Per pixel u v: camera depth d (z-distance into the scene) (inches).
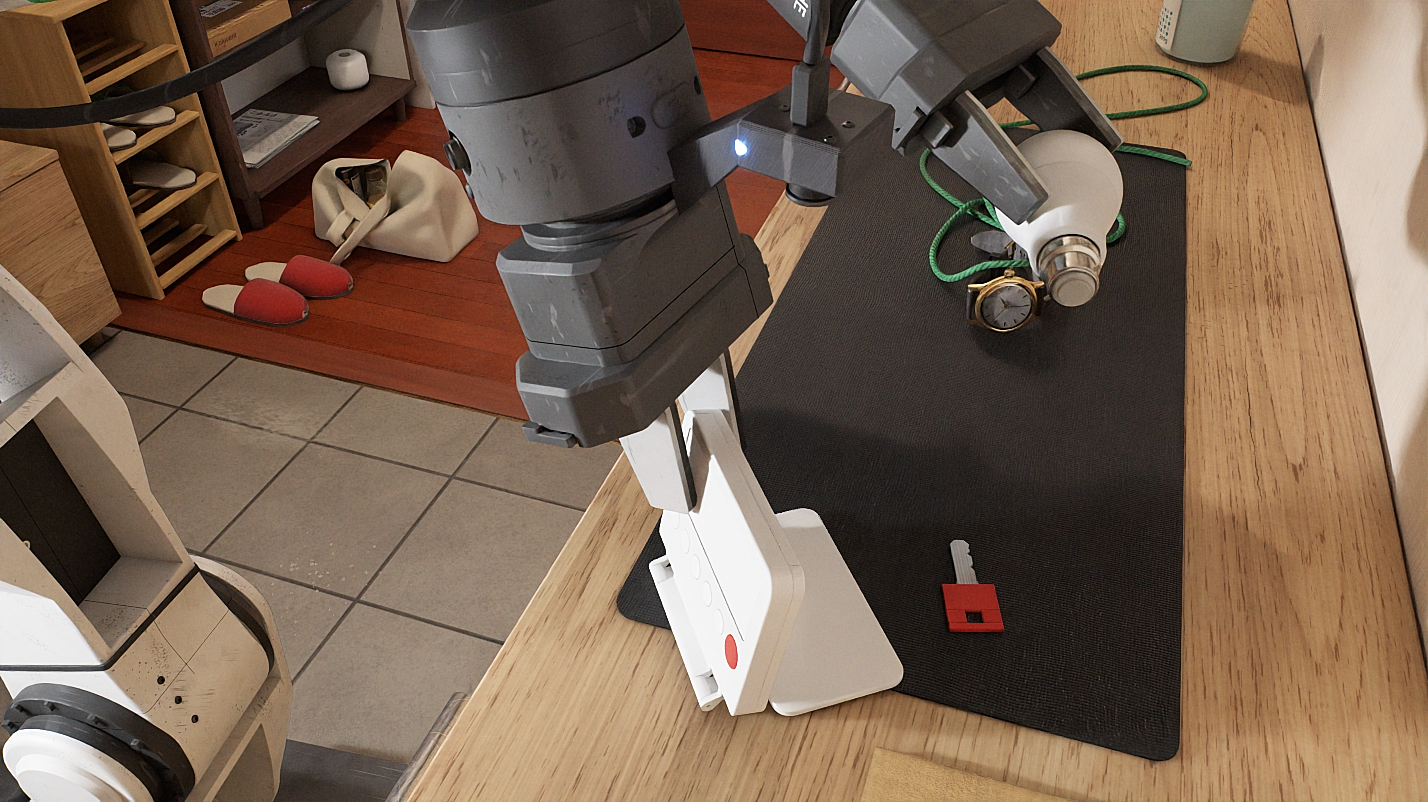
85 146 84.31
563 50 12.62
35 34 78.85
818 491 20.45
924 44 18.90
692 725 16.53
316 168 112.02
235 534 71.12
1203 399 22.70
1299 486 20.63
